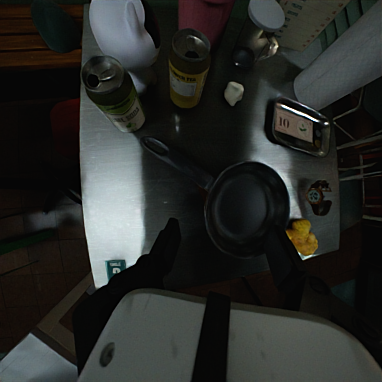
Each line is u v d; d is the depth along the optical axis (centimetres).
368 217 74.3
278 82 28.7
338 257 126.8
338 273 127.5
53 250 87.1
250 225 27.3
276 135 26.8
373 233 135.9
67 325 88.5
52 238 86.9
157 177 25.1
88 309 5.8
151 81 22.2
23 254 83.6
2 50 43.7
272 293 114.3
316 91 25.3
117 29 12.3
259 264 28.4
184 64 14.9
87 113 22.9
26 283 83.9
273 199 27.2
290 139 29.1
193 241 26.2
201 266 26.5
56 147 47.9
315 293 5.2
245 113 27.4
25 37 44.6
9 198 81.8
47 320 28.3
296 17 21.7
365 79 19.2
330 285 126.0
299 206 29.8
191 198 26.0
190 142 25.8
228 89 24.1
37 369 24.7
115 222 24.0
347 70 19.4
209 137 26.3
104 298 6.3
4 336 81.2
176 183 25.6
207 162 26.3
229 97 25.0
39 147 84.6
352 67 18.7
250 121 27.6
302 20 22.1
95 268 23.5
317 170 30.6
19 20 43.9
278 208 26.7
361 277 130.7
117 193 24.0
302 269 6.1
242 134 27.4
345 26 50.7
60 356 25.5
